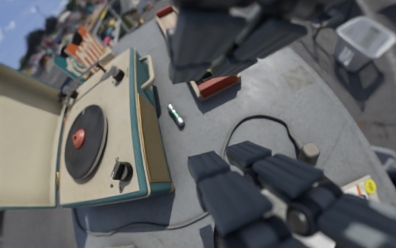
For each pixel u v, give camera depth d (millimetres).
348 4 970
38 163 220
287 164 52
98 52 461
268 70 255
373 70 665
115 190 163
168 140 272
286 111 214
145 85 264
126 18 2286
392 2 702
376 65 660
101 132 196
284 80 235
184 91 304
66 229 1130
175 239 193
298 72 230
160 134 265
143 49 443
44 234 1239
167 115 295
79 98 303
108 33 1290
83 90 310
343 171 142
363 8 865
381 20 725
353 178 131
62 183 212
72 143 220
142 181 159
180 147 258
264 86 246
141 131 203
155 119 267
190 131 263
